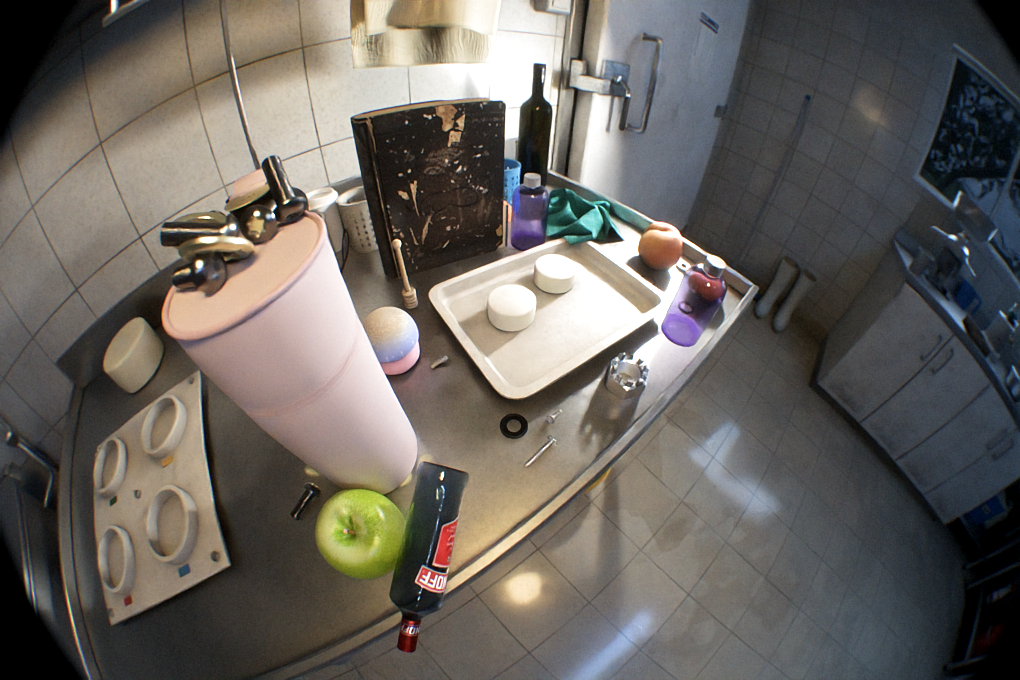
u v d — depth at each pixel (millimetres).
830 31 679
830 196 1231
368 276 491
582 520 980
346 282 479
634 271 538
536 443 326
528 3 494
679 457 1140
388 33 295
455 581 207
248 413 141
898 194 865
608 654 669
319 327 137
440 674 602
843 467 1053
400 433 252
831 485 1001
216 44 209
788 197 1455
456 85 563
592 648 685
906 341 795
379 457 226
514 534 237
